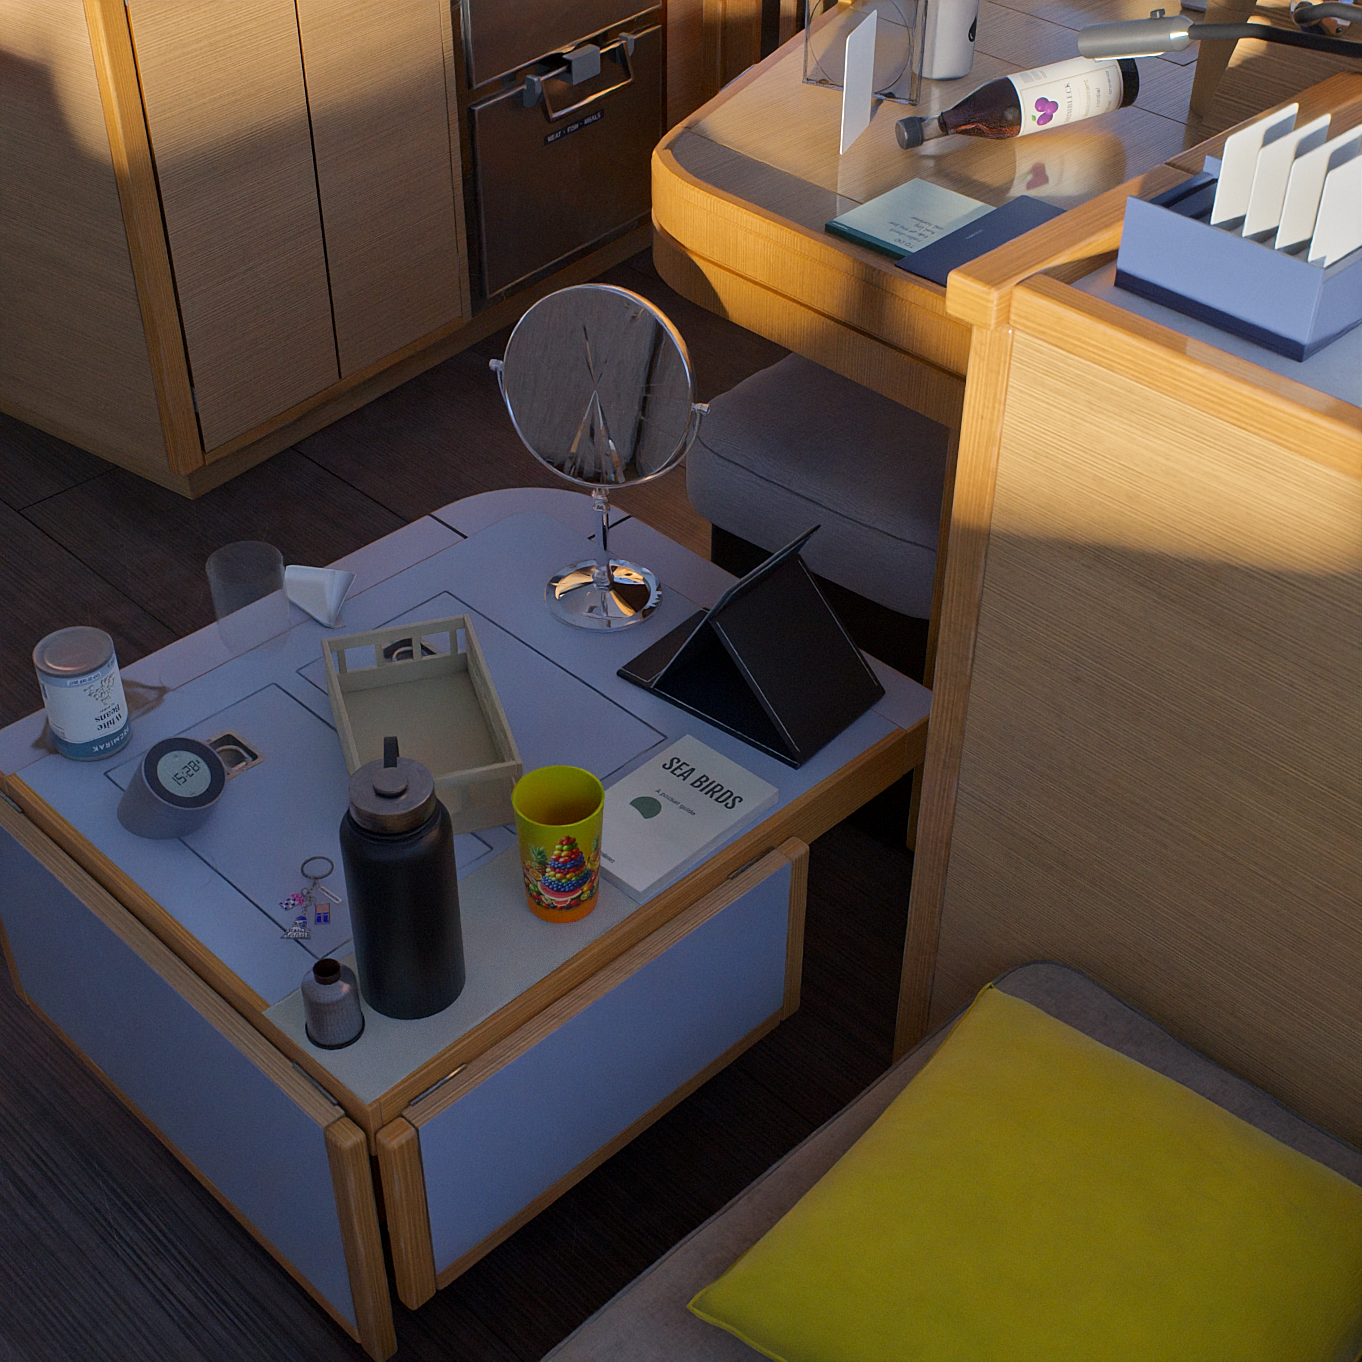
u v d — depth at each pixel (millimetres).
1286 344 1386
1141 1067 1467
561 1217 1997
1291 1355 1278
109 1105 2101
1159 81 2299
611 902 1795
